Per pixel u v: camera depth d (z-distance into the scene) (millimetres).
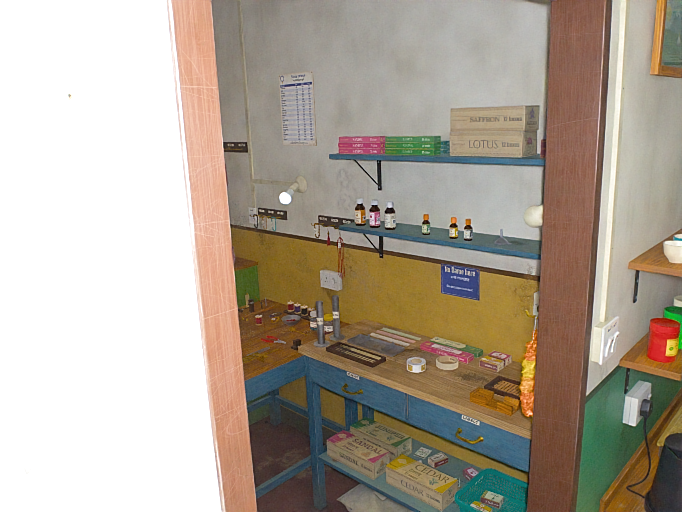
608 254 1265
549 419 1340
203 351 515
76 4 395
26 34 373
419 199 2439
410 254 2536
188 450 521
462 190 2281
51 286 412
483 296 2315
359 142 2342
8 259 388
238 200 3361
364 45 2472
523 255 1934
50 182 401
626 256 1394
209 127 483
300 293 3135
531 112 1879
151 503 500
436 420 2045
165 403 496
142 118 444
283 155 2996
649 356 1458
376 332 2626
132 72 433
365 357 2354
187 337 503
